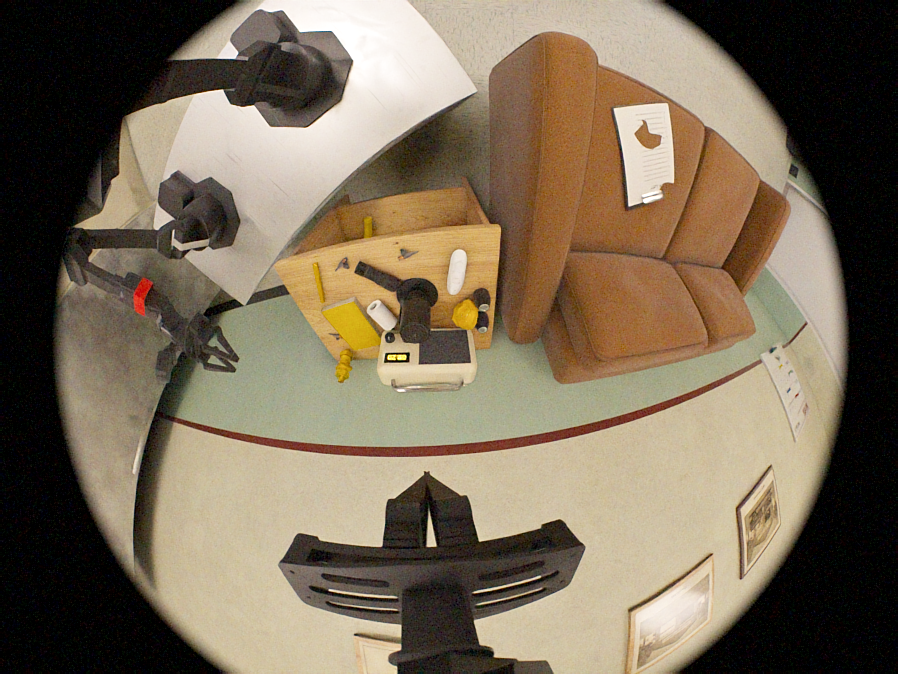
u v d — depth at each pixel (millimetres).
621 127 316
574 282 562
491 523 455
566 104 221
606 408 604
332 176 361
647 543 328
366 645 218
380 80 225
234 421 632
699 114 314
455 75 230
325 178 360
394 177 792
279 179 334
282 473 531
